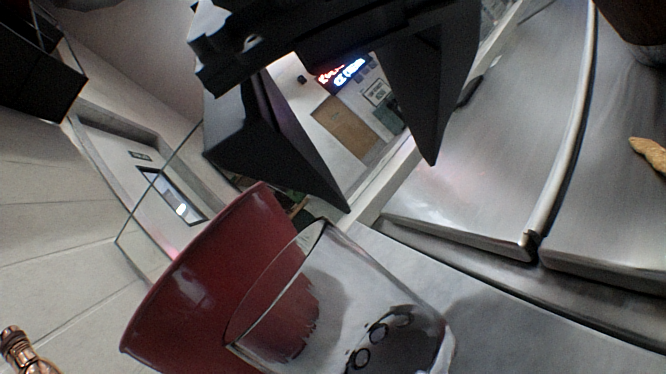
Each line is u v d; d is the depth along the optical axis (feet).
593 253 0.276
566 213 0.387
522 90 0.912
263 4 0.175
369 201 1.575
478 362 0.297
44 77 1.086
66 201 1.221
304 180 0.303
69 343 0.557
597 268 0.258
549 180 0.485
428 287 0.557
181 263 0.502
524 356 0.239
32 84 0.973
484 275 0.592
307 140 0.371
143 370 0.863
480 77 1.532
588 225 0.318
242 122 0.214
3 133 0.676
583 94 0.491
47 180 1.093
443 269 0.562
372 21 0.181
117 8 4.282
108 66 5.230
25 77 0.847
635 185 0.244
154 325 0.445
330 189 0.344
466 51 0.235
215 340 0.514
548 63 0.819
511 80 1.088
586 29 0.626
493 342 0.305
